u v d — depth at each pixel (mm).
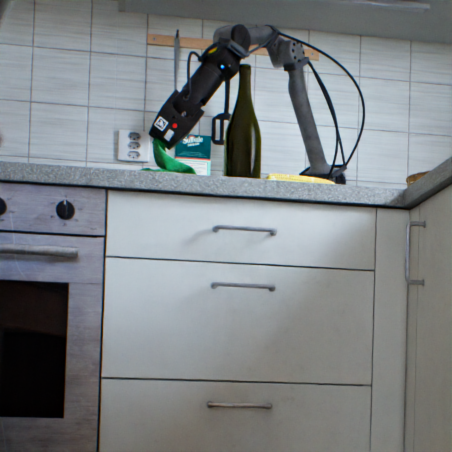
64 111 2825
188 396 2284
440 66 3055
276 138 2945
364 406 2366
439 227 2173
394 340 2386
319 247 2357
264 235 2331
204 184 2287
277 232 2338
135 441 2257
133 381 2260
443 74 3057
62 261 2237
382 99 3015
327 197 2344
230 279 2312
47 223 2233
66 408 2229
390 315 2386
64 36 2831
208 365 2295
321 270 2356
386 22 2895
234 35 2455
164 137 2388
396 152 3018
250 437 2310
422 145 3036
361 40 3007
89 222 2252
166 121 2382
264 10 2829
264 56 2946
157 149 2388
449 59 3062
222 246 2310
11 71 2799
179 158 2637
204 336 2296
